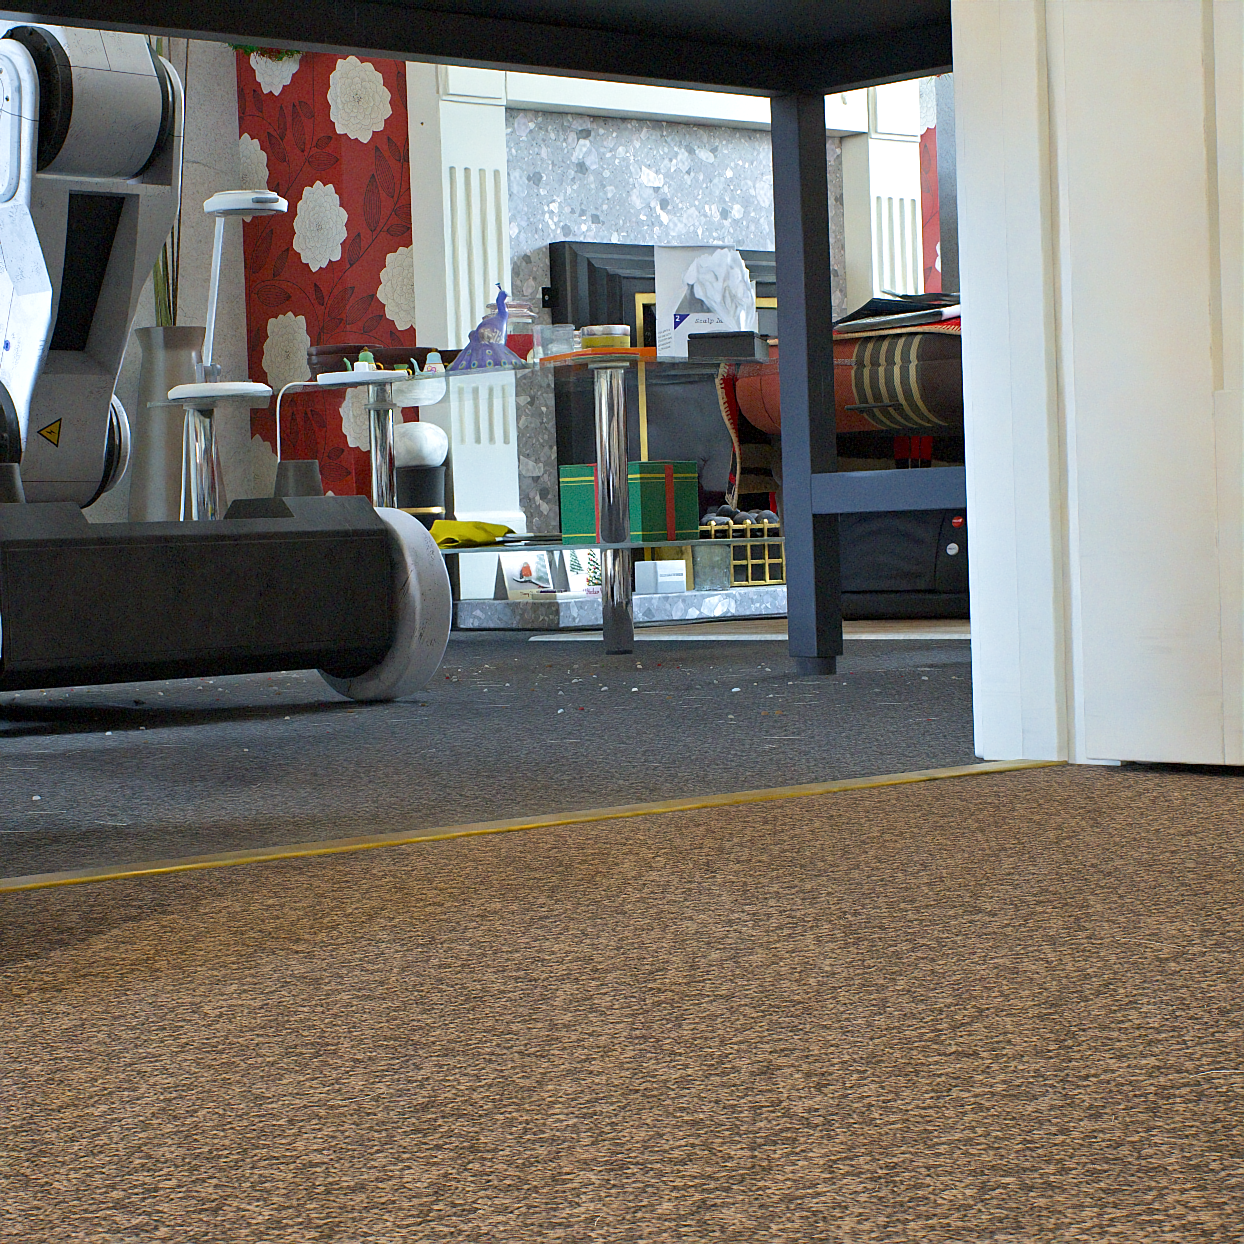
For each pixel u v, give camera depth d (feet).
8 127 9.387
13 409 9.707
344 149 17.716
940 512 15.721
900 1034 3.152
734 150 19.762
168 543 9.185
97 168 9.627
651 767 6.826
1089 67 6.199
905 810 5.595
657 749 7.380
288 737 8.339
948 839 5.060
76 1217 2.425
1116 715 6.227
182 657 9.221
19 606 8.809
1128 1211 2.315
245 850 5.197
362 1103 2.872
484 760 7.221
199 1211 2.431
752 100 19.503
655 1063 3.032
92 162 9.580
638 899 4.387
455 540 14.943
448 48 9.560
